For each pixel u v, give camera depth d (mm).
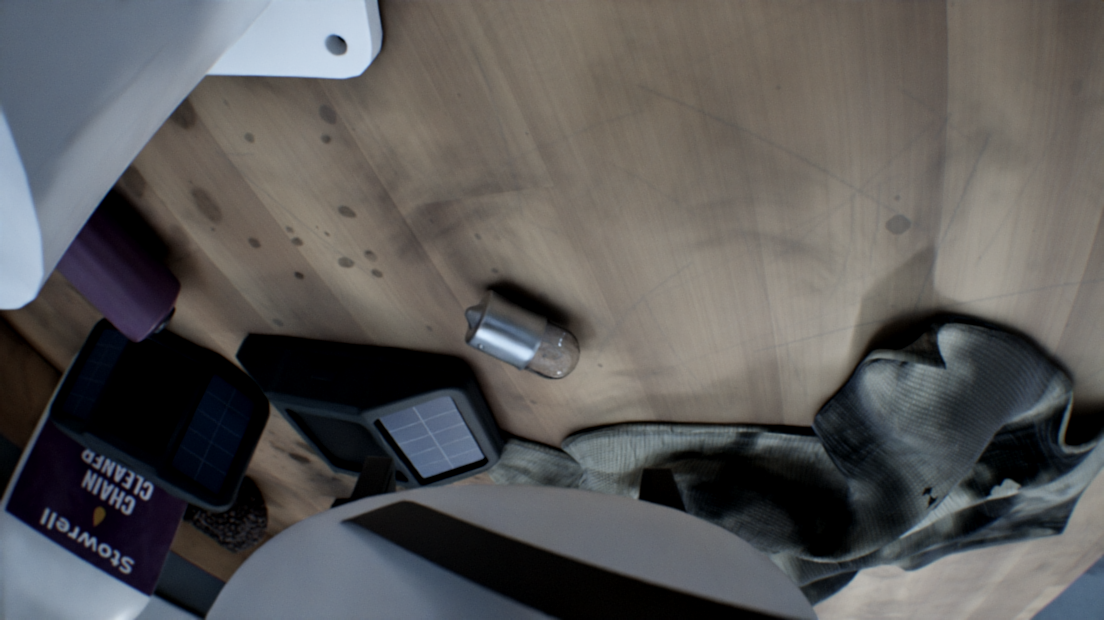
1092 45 84
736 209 140
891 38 99
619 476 225
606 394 210
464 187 153
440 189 155
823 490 204
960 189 119
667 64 116
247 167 162
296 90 138
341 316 209
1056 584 290
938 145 113
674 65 116
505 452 255
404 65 128
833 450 187
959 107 105
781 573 67
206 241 194
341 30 117
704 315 170
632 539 59
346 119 143
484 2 114
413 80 131
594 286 170
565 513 62
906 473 179
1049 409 158
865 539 185
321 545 58
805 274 150
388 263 182
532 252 165
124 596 267
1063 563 263
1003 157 110
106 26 59
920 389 159
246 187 169
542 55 121
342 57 122
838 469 189
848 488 202
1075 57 87
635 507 67
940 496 169
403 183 156
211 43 92
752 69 112
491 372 215
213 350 256
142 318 187
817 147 122
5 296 83
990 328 143
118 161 82
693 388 197
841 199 130
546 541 57
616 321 180
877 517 186
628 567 55
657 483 96
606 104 126
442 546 52
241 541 379
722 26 107
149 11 66
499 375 215
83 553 254
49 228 65
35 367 340
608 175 141
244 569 61
